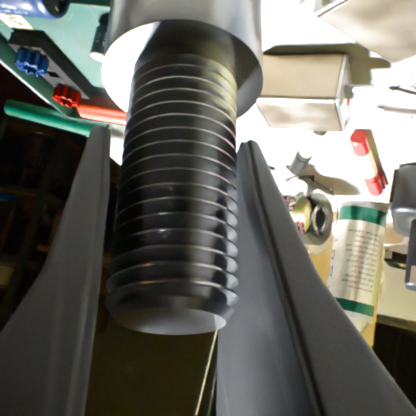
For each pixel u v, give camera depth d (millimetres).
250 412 79
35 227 2674
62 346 57
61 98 381
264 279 73
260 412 75
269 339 71
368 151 388
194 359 3784
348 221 555
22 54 334
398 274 1020
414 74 287
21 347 56
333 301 68
